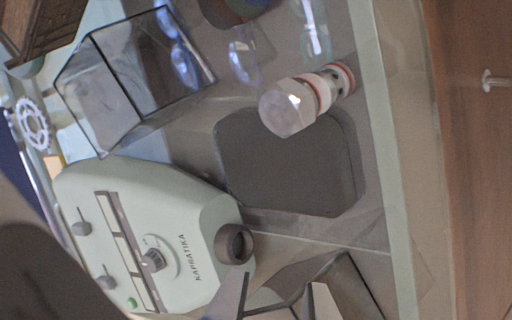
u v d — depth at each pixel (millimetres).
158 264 491
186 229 464
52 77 2152
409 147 371
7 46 463
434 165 367
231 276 212
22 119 643
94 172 516
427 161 369
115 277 576
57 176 551
